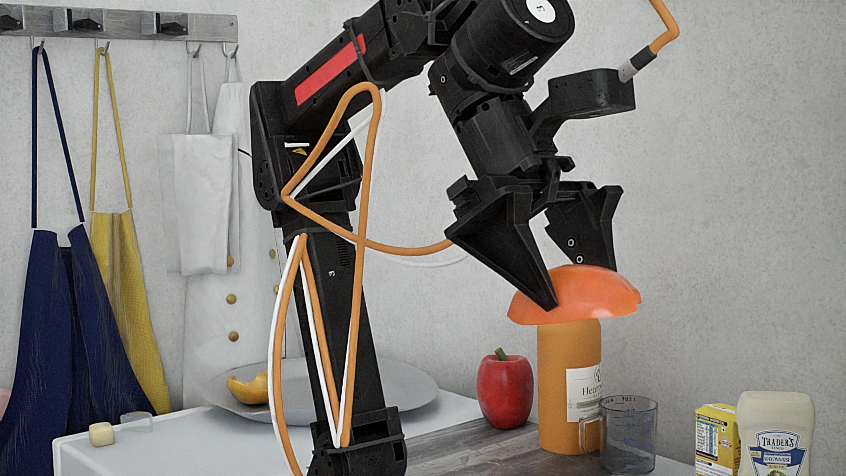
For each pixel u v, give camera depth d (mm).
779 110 1168
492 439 1340
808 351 1168
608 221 757
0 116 1466
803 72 1141
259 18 1722
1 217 1479
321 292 926
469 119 746
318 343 929
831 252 1136
